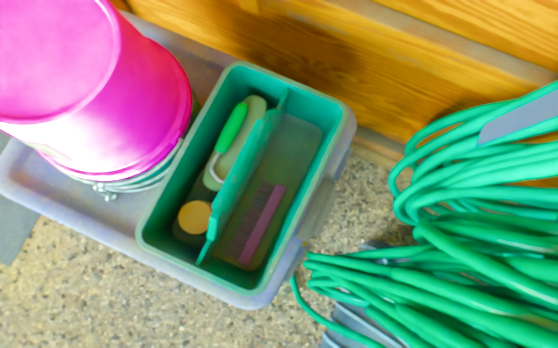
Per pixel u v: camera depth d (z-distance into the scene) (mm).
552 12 505
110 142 490
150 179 649
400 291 625
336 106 601
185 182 643
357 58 836
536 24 535
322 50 868
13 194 683
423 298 559
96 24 425
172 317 1362
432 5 585
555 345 345
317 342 1346
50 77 413
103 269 1394
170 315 1363
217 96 605
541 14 516
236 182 504
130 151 540
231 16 892
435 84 802
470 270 556
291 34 857
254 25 888
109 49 419
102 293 1378
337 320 1222
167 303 1371
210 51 733
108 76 410
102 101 416
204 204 629
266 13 814
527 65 611
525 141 816
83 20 425
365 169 1457
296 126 716
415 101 915
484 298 440
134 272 1392
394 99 953
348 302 1164
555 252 425
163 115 547
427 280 520
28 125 400
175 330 1354
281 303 1371
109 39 421
